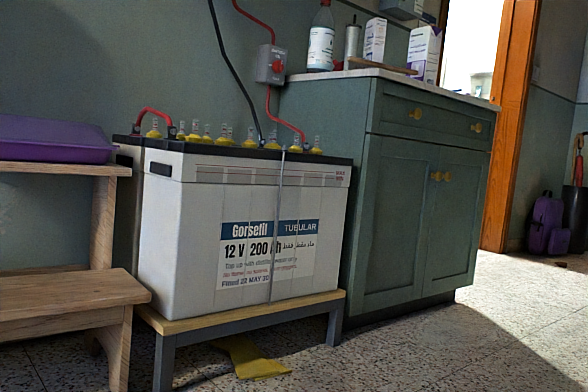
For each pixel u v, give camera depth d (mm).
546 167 3258
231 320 1005
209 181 935
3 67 1016
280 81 1465
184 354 1127
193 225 924
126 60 1193
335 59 1673
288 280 1125
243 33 1421
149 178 1002
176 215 904
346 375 1106
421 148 1414
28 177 1078
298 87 1459
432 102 1420
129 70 1202
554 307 1859
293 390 1012
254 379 1037
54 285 867
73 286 873
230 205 979
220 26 1364
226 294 1004
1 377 944
